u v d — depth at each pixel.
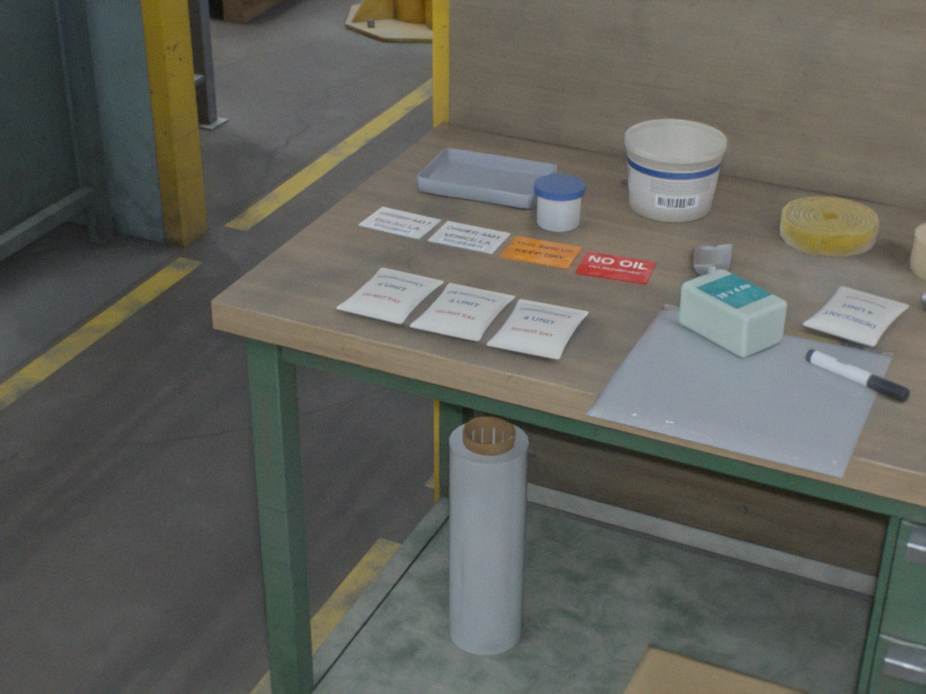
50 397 3.434
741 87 2.253
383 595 2.558
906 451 1.662
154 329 3.716
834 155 2.239
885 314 1.898
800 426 1.705
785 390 1.773
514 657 2.415
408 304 1.923
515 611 2.403
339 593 2.829
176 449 3.251
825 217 2.142
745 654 2.425
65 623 2.750
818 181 2.269
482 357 1.836
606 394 1.762
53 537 2.975
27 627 2.740
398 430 3.323
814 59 2.185
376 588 2.574
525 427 2.710
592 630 2.474
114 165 4.083
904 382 1.791
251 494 3.107
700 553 2.718
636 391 1.769
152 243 4.140
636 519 2.745
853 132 2.210
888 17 2.112
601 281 2.015
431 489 3.127
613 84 2.341
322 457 3.228
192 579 2.864
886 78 2.153
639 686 2.358
